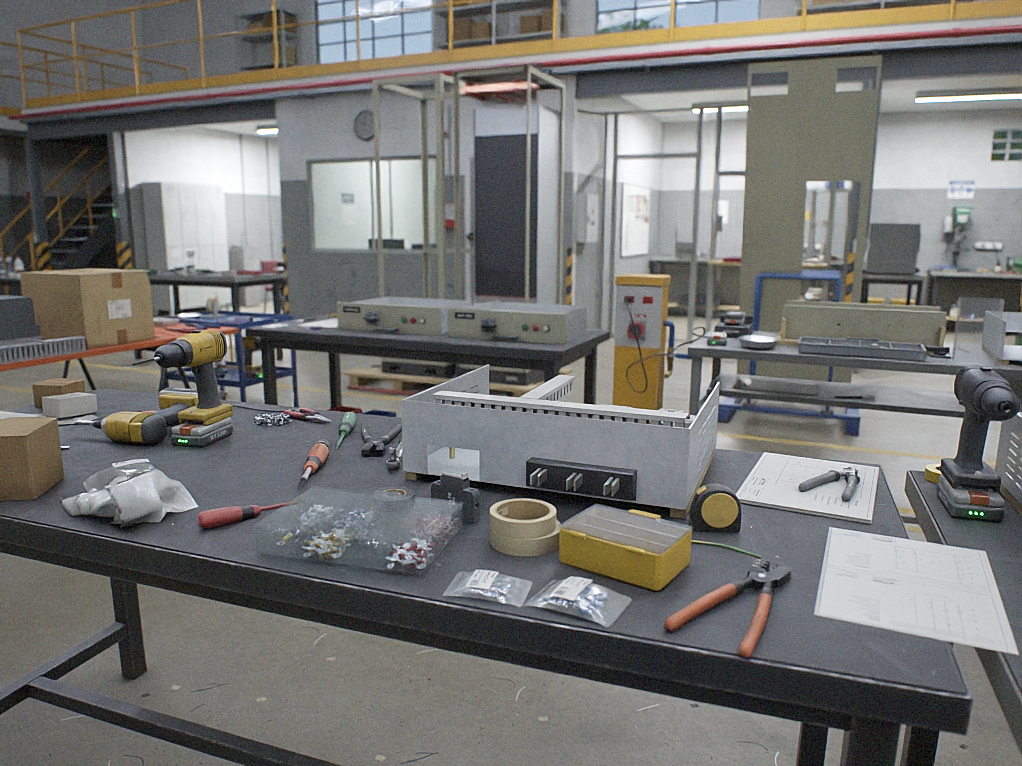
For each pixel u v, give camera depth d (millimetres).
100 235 12360
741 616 879
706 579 973
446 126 8202
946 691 734
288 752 1619
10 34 12417
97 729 1953
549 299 6093
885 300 10333
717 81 7051
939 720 737
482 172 5843
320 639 2409
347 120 8692
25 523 1151
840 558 1034
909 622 862
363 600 952
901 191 10002
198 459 1468
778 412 4977
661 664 829
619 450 1189
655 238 11293
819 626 856
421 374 6076
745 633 842
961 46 6164
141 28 14744
